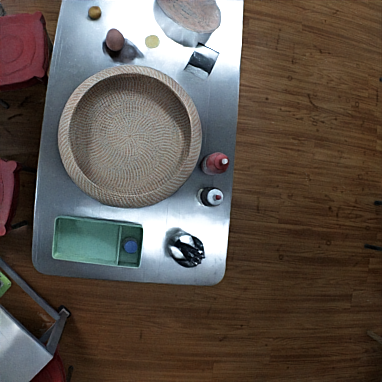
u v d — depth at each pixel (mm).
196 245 1349
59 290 2002
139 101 1320
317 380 2237
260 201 2179
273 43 2201
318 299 2235
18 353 1343
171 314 2096
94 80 1231
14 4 1964
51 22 2000
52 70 1287
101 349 2033
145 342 2072
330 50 2261
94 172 1299
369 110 2300
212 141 1374
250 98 2174
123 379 2050
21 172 1976
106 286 2043
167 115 1336
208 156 1287
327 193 2245
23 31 1532
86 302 2024
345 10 2286
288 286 2204
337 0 2278
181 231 1355
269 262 2185
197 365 2117
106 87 1308
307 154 2226
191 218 1361
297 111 2219
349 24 2288
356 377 2284
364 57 2301
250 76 2176
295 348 2212
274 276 2190
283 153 2202
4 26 1517
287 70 2212
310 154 2230
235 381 2152
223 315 2142
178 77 1357
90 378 2021
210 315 2130
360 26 2302
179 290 2104
